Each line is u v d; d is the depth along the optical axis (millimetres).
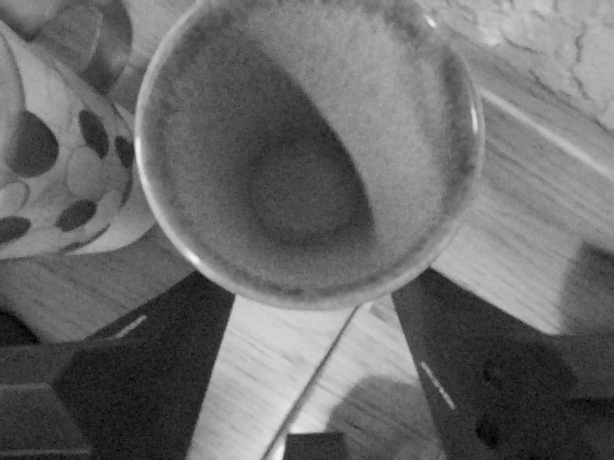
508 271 188
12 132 81
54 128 93
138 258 179
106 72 126
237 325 181
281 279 87
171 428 81
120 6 109
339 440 53
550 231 190
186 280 97
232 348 180
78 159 103
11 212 88
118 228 147
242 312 181
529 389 56
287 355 181
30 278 176
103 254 178
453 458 85
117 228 146
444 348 84
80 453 54
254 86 112
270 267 99
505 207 189
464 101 77
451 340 80
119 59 124
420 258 75
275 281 83
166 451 79
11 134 81
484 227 188
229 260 82
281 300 73
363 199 158
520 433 59
